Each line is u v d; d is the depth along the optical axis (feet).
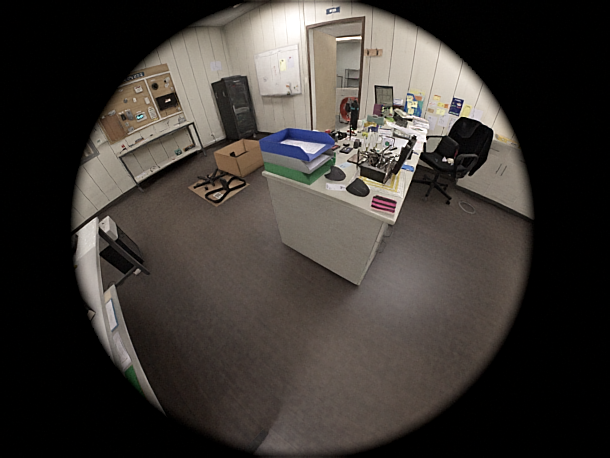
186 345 3.140
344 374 2.725
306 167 2.609
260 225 5.716
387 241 4.890
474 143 4.522
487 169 5.133
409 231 5.090
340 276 4.242
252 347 3.175
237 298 3.974
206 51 8.365
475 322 2.926
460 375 2.278
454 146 4.995
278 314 3.672
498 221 5.038
